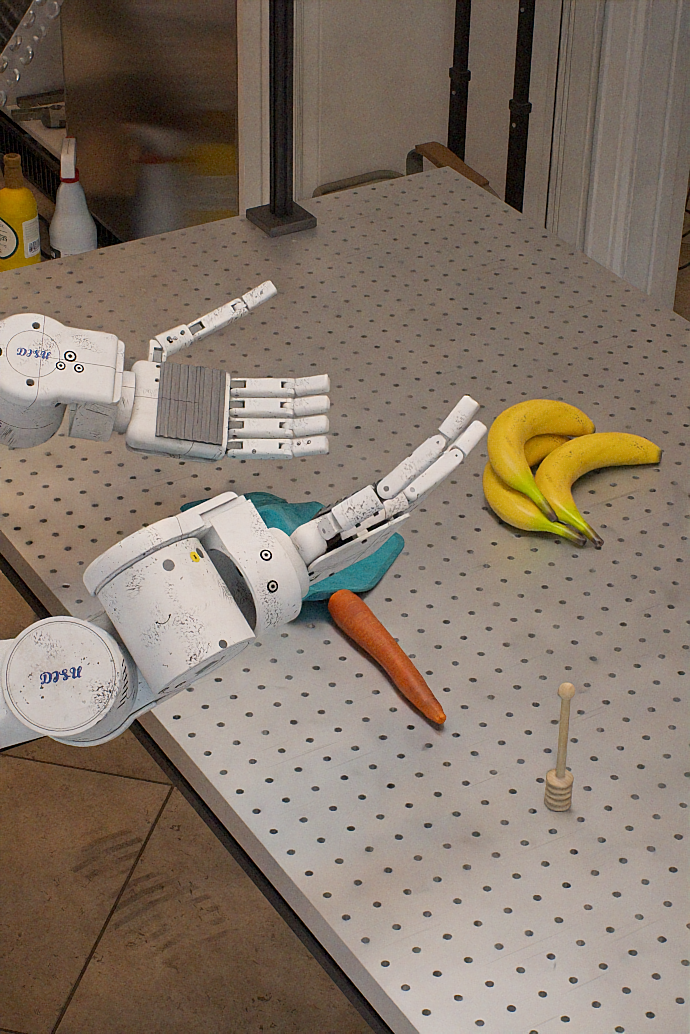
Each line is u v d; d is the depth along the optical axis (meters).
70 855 2.632
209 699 1.640
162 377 1.772
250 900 2.571
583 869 1.485
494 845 1.504
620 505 1.886
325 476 1.918
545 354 2.120
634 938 1.428
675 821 1.529
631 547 1.829
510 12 3.443
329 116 3.354
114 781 2.753
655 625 1.733
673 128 3.623
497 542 1.832
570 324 2.176
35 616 3.058
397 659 1.653
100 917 2.541
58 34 4.352
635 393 2.057
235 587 1.424
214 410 1.769
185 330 1.805
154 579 1.334
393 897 1.458
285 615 1.380
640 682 1.668
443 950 1.415
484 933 1.430
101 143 3.809
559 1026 1.360
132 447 1.767
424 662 1.685
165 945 2.504
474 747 1.596
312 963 2.483
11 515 1.855
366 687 1.656
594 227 3.757
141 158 3.672
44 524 1.843
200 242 2.323
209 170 3.446
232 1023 2.402
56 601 1.755
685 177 3.711
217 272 2.262
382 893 1.461
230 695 1.644
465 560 1.808
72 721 1.323
